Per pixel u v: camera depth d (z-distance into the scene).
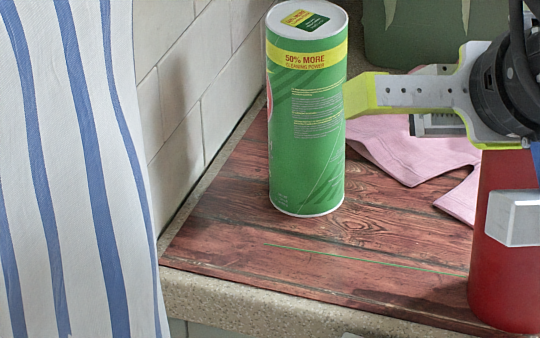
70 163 0.629
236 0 1.049
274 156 0.973
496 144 0.675
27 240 0.601
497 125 0.657
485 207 0.830
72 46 0.605
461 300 0.904
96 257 0.676
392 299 0.907
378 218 0.992
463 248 0.957
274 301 0.909
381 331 0.882
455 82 0.662
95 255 0.675
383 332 0.882
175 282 0.931
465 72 0.666
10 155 0.568
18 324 0.610
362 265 0.941
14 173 0.577
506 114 0.632
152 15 0.878
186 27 0.947
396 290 0.915
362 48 1.237
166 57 0.919
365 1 1.165
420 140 1.074
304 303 0.907
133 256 0.700
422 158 1.056
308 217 0.993
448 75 0.661
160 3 0.888
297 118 0.934
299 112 0.931
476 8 1.126
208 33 0.997
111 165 0.662
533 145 0.634
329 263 0.944
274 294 0.916
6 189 0.571
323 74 0.912
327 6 0.936
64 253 0.648
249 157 1.070
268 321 0.916
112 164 0.663
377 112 0.654
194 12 0.961
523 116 0.631
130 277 0.703
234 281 0.928
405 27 1.163
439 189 1.024
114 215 0.675
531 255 0.825
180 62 0.949
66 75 0.607
